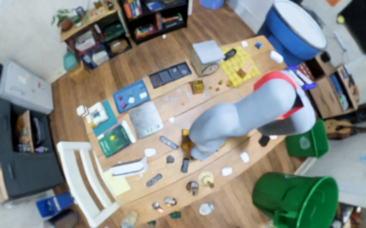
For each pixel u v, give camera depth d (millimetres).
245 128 284
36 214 726
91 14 930
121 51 1611
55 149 1273
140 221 572
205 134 321
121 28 1289
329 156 1117
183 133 636
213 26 1793
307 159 1419
